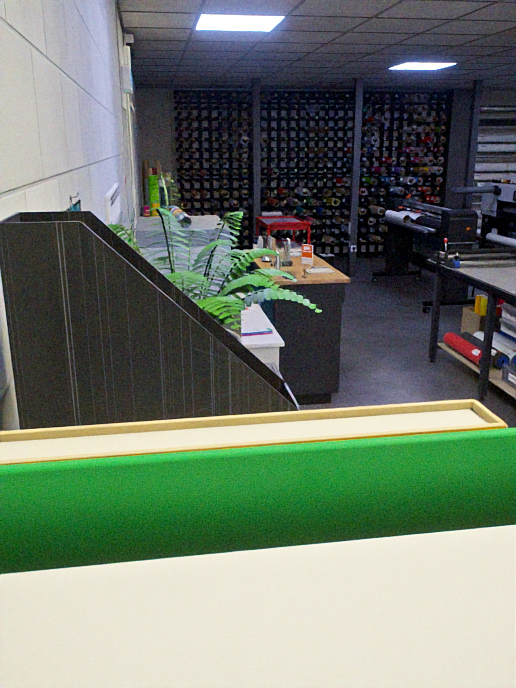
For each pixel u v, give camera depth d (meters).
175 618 0.087
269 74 8.061
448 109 10.425
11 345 0.528
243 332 3.332
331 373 4.717
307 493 0.112
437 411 0.230
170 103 9.898
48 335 0.531
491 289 4.467
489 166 10.651
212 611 0.089
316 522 0.114
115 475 0.106
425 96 9.885
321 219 10.285
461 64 7.148
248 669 0.079
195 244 3.428
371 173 10.668
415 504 0.116
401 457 0.113
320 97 9.967
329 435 0.211
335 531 0.115
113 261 0.521
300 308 4.533
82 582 0.095
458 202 10.774
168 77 8.357
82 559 0.109
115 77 3.378
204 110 10.001
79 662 0.080
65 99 1.226
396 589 0.093
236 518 0.112
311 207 10.653
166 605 0.090
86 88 1.676
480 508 0.119
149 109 9.872
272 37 5.267
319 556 0.100
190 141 10.049
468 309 6.038
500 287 4.430
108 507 0.107
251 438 0.210
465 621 0.087
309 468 0.111
